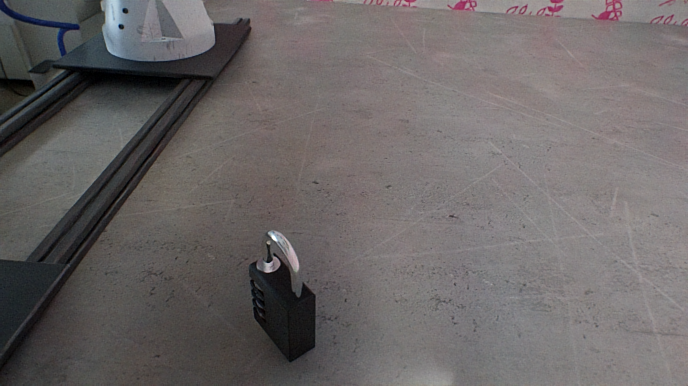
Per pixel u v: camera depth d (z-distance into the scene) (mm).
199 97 518
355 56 655
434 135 484
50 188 383
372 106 531
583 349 282
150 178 400
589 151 473
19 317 249
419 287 315
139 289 302
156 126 431
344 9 839
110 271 314
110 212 351
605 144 486
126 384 250
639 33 808
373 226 364
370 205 385
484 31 775
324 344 276
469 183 417
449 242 353
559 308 306
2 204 364
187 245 337
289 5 843
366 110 523
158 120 447
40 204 366
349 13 821
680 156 474
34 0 2167
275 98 536
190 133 464
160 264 321
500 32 775
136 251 330
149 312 288
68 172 401
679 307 312
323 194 394
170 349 268
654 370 272
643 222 384
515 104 554
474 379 262
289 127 483
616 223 381
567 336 289
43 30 2249
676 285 328
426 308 301
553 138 491
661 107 567
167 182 397
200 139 456
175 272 316
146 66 525
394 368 265
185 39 540
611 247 357
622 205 402
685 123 535
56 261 292
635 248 358
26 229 342
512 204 395
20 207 362
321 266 327
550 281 326
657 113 553
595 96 584
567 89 597
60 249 299
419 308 301
